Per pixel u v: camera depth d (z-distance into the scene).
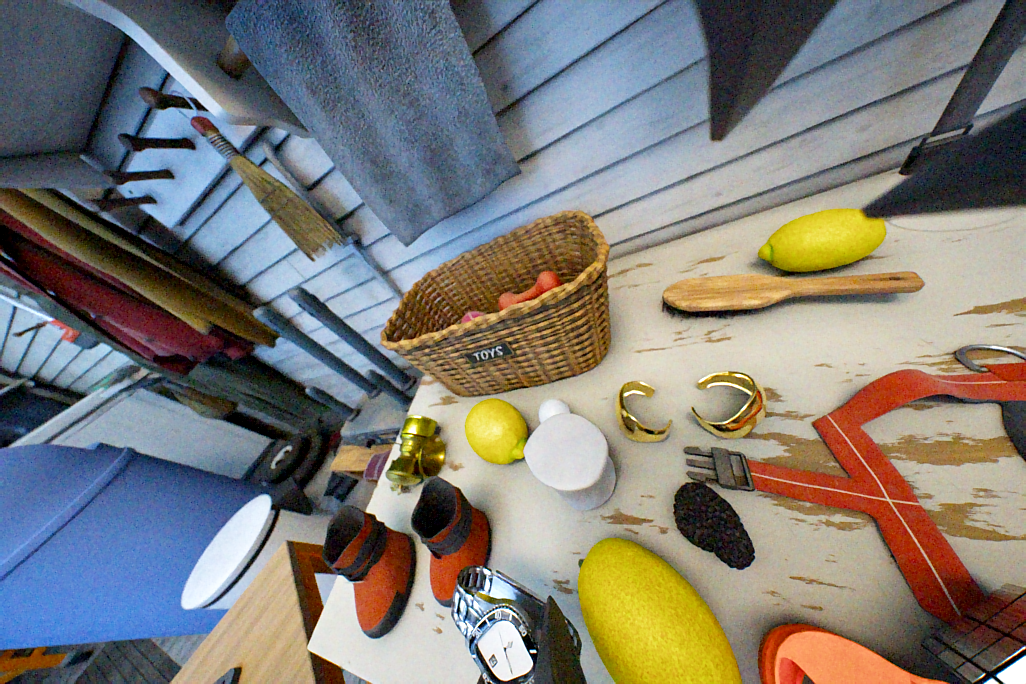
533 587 0.216
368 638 0.243
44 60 0.339
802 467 0.196
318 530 0.838
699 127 0.366
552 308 0.257
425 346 0.312
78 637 0.678
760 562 0.173
